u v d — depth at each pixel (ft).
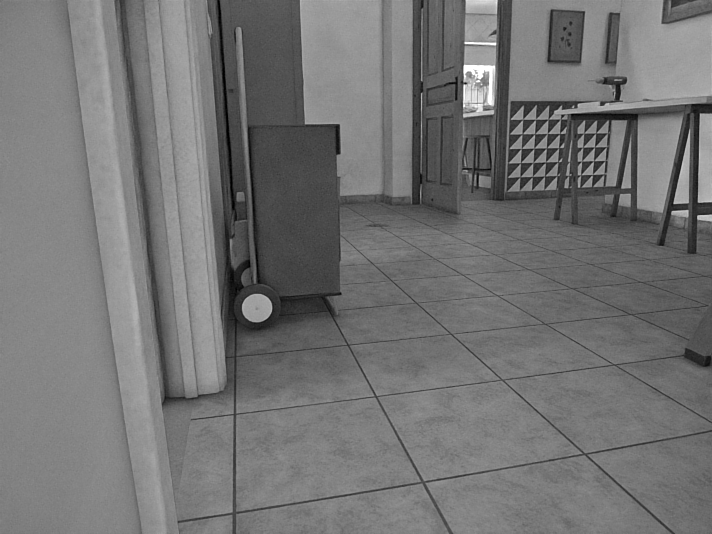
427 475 3.156
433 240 10.484
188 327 4.046
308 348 5.149
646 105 9.381
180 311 4.003
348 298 6.754
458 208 13.895
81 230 0.973
